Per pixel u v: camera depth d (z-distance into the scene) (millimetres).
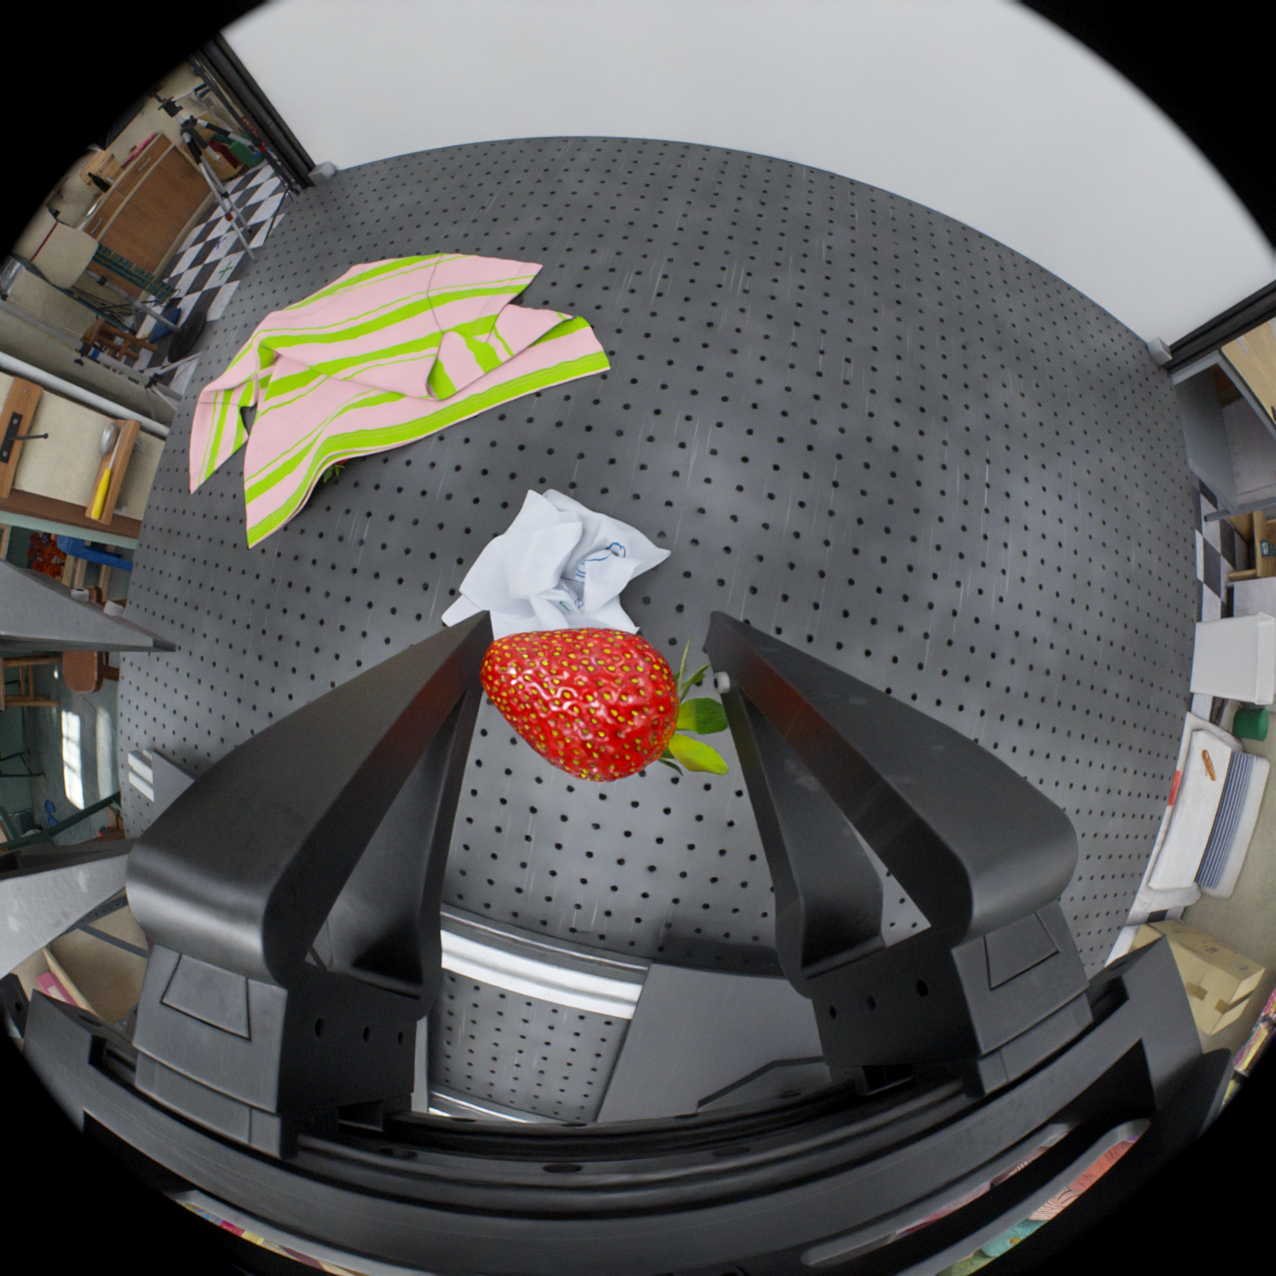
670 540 342
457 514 348
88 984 407
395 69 214
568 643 84
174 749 358
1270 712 916
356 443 326
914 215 338
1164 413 323
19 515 355
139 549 364
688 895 338
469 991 343
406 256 356
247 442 359
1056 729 328
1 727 1128
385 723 52
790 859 69
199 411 340
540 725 81
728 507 341
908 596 336
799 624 338
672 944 338
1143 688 323
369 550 350
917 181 307
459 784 79
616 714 81
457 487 348
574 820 342
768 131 307
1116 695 328
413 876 61
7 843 416
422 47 190
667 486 343
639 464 344
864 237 340
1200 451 941
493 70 243
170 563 361
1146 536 325
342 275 359
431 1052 343
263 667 353
